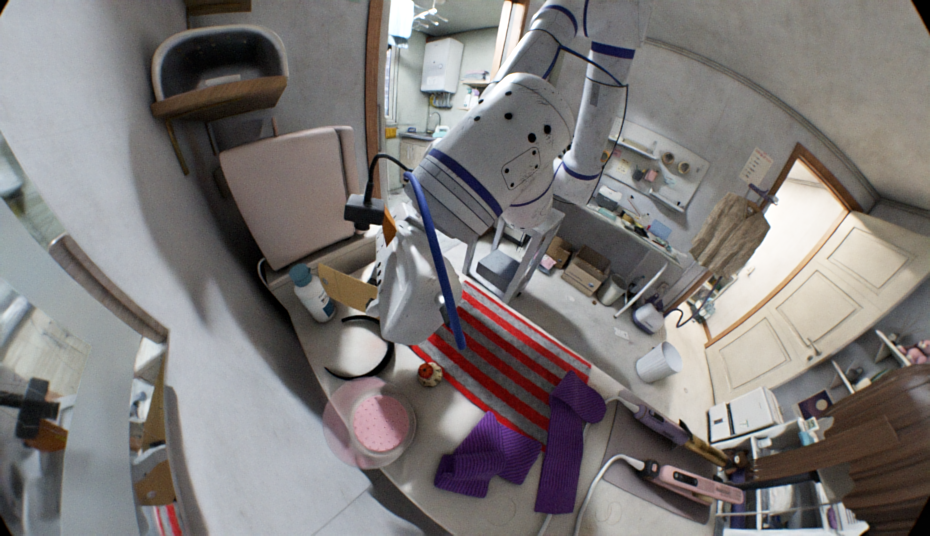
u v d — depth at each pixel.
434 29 1.331
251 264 0.331
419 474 0.173
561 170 0.659
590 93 0.347
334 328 0.317
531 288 1.527
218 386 0.080
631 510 0.106
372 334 0.326
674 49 0.445
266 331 0.253
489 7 0.840
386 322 0.143
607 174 1.359
